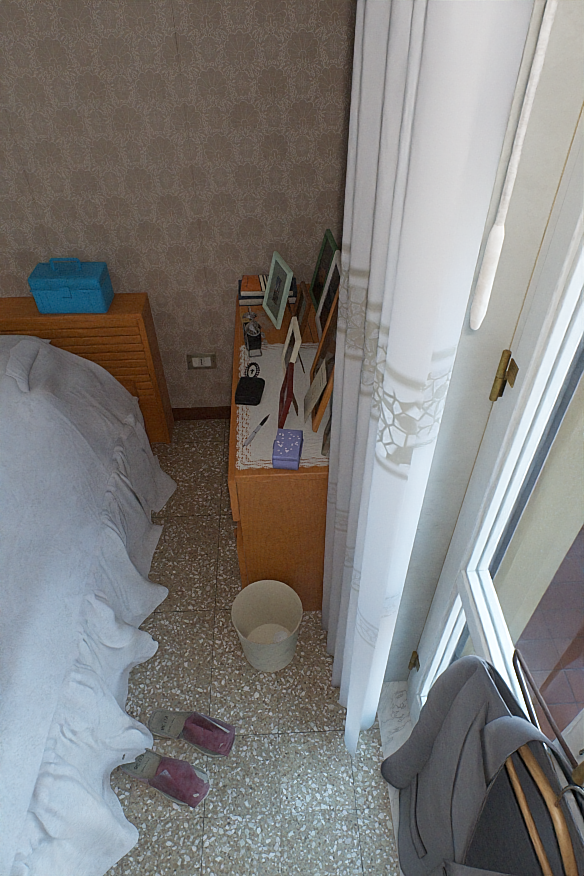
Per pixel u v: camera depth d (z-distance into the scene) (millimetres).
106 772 1544
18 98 1676
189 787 1503
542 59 463
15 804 1172
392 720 1661
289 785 1549
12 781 1187
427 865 1060
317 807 1511
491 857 906
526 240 761
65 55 1607
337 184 1895
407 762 1112
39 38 1576
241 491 1474
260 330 1711
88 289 1960
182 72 1651
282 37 1602
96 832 1346
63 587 1515
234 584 1991
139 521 2032
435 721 945
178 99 1699
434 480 1094
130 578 1833
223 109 1724
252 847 1449
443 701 888
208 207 1930
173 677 1762
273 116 1743
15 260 2029
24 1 1516
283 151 1816
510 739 687
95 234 1977
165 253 2037
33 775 1228
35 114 1708
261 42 1608
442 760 899
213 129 1761
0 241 1978
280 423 1533
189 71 1650
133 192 1884
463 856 830
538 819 732
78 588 1560
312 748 1615
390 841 1455
